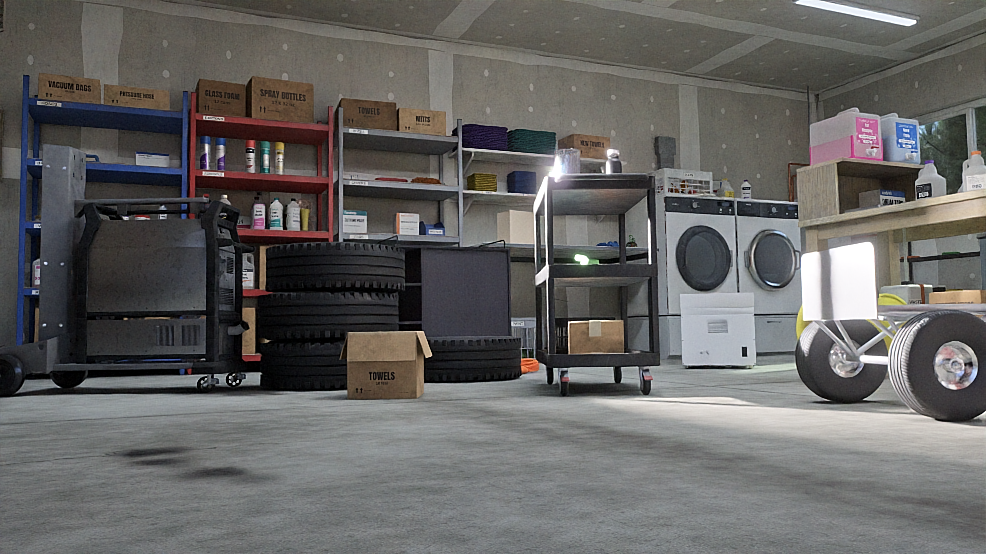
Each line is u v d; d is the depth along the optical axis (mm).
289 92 5286
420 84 6101
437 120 5722
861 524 1019
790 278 6478
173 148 5343
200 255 3441
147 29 5326
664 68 6946
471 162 6233
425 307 4808
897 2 5586
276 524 1064
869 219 4303
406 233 5614
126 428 2163
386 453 1660
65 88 4761
